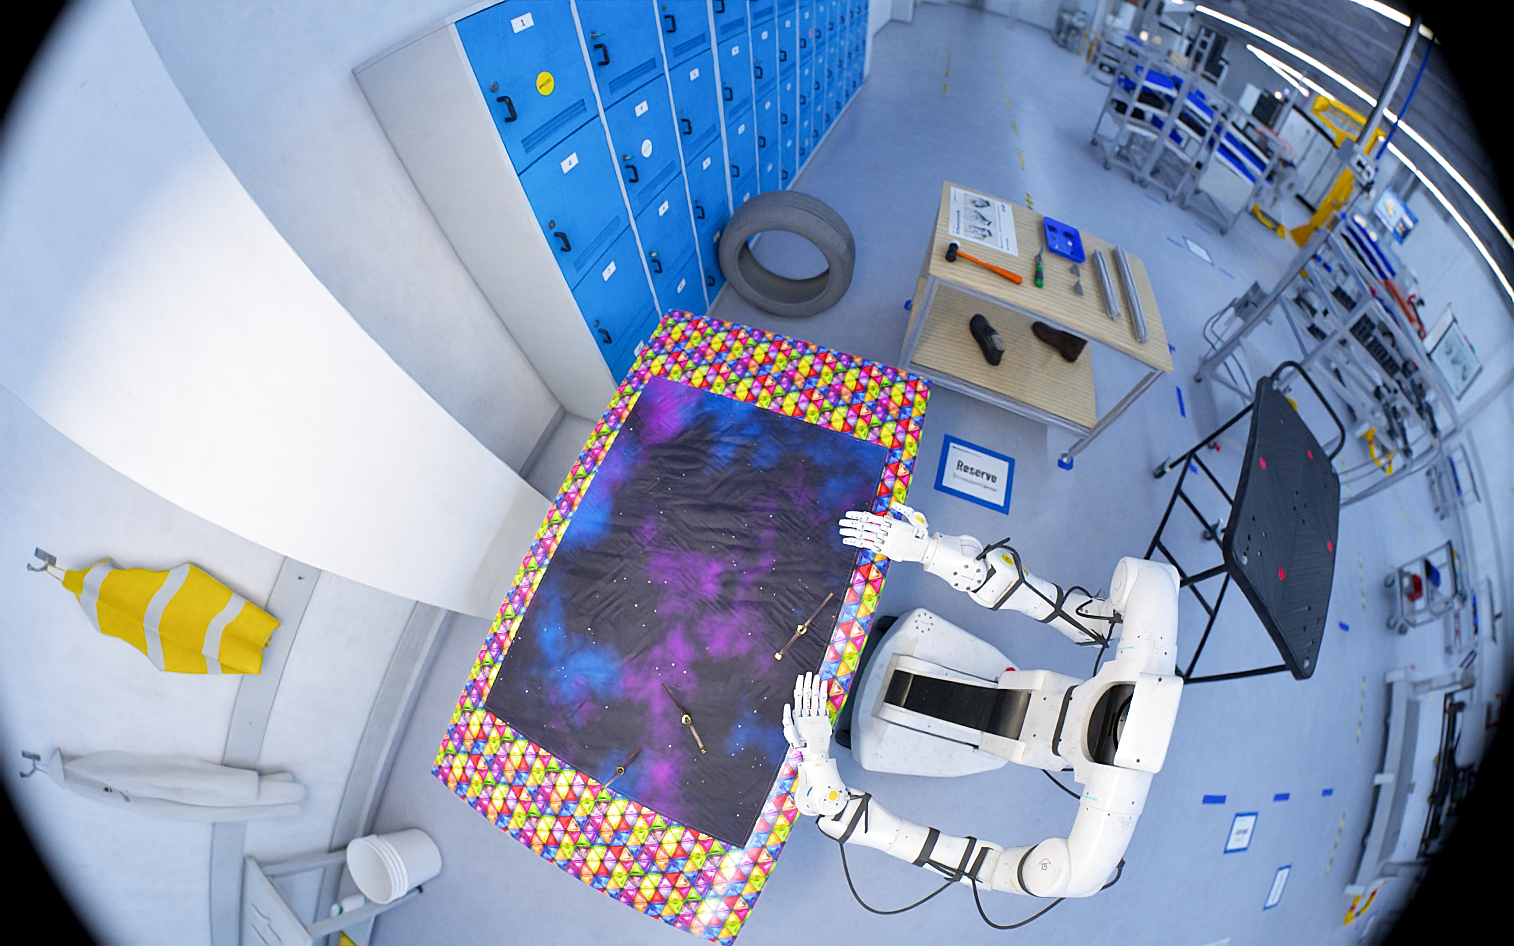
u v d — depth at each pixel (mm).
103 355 174
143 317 234
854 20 2857
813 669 919
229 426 443
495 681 935
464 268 1298
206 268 324
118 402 216
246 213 358
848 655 927
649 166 1345
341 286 881
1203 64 2192
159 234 218
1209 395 1801
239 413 459
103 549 281
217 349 389
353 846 918
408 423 875
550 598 1031
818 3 2017
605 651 966
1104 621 630
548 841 745
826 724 794
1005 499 1801
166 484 325
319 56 484
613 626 993
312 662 988
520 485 1369
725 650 954
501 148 788
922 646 1233
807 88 2456
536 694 920
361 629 1211
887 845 597
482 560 1269
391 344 1122
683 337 1380
